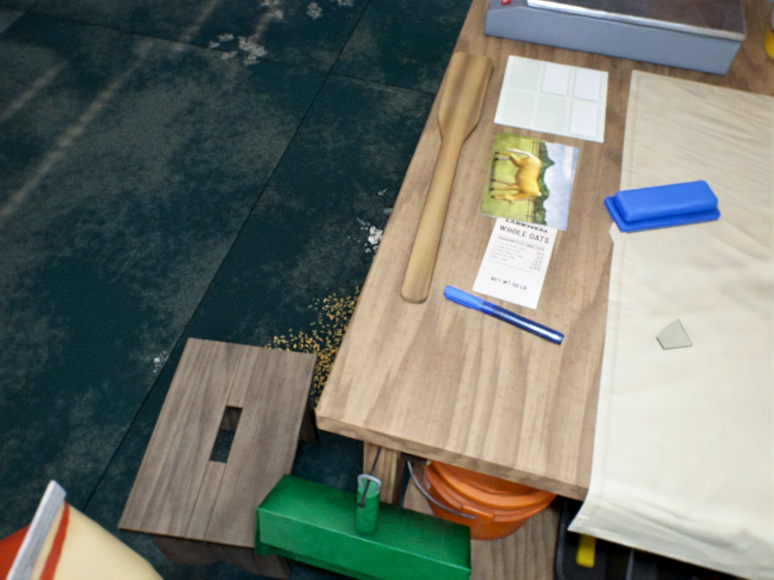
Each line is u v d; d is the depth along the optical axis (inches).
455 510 43.44
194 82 91.62
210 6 103.08
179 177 80.46
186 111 87.87
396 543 30.95
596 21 38.15
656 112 36.91
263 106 89.14
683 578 42.32
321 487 33.43
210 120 86.99
